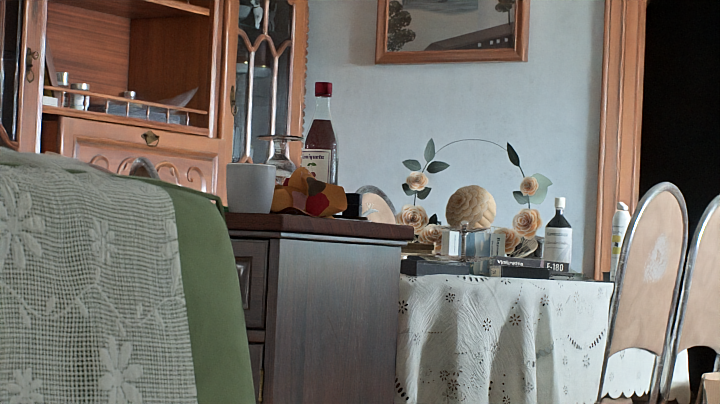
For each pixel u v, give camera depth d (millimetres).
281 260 2994
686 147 10718
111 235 1514
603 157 6026
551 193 6142
